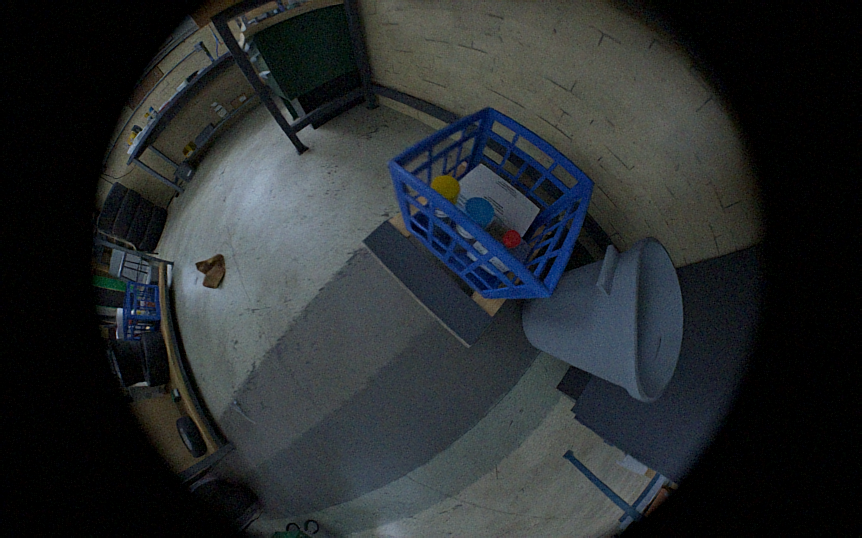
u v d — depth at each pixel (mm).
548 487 264
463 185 427
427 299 428
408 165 728
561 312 349
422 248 614
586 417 259
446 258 428
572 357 297
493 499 272
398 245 467
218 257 521
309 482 252
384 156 743
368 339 514
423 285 438
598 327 224
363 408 434
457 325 411
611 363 178
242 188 689
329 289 555
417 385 475
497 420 433
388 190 682
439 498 287
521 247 327
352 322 527
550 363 499
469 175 439
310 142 789
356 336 514
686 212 171
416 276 444
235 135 927
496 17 200
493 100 481
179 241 549
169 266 473
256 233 604
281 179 702
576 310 299
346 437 384
